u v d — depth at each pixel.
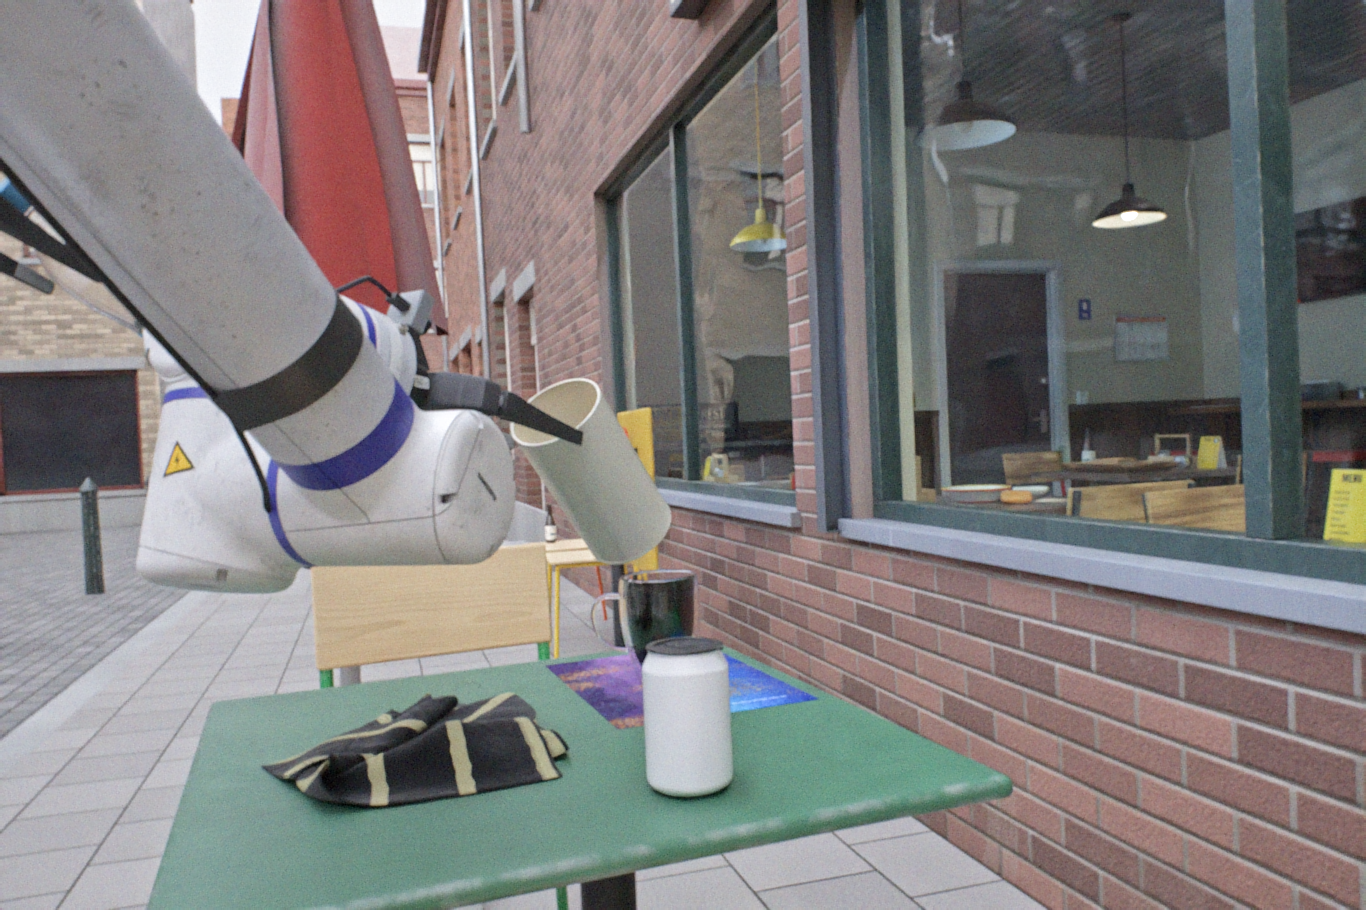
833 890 2.236
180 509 0.654
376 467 0.597
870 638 2.797
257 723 1.018
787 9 3.133
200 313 0.491
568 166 6.536
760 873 2.336
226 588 0.697
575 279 6.516
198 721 3.902
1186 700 1.710
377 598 1.642
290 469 0.589
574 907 2.208
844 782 0.771
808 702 0.998
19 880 2.461
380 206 1.854
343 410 0.563
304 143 1.832
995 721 2.248
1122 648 1.852
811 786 0.765
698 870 2.366
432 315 1.988
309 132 1.836
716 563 4.046
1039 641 2.083
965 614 2.338
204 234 0.469
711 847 0.684
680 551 4.528
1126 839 1.865
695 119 4.624
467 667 4.620
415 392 0.830
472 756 0.807
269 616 6.359
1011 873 2.220
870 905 2.158
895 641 2.662
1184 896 1.731
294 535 0.641
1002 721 2.223
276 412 0.544
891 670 2.692
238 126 1.942
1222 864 1.648
